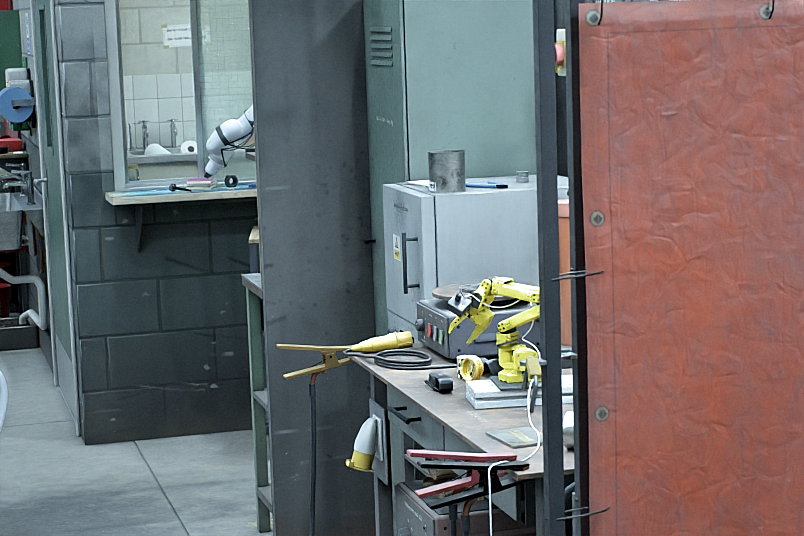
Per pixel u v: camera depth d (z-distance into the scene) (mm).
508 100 5290
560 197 4909
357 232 5657
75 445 7387
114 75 7229
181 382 7452
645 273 2675
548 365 2640
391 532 4771
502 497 3726
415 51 5194
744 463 2769
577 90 2683
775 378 2761
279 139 5550
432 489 3490
